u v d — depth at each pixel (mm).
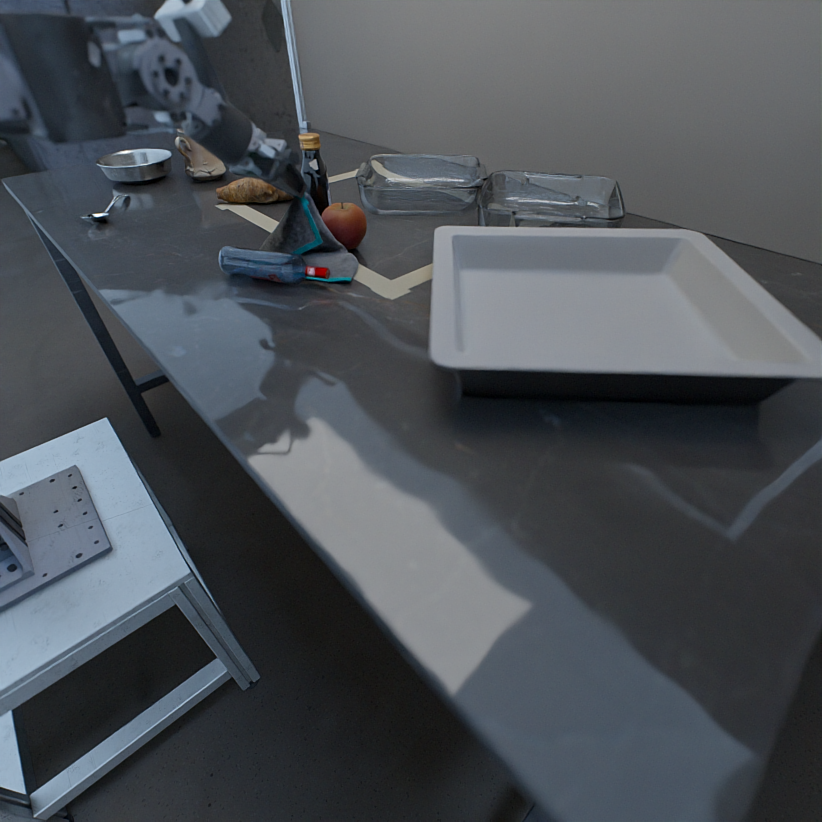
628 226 779
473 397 447
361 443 402
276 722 932
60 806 752
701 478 370
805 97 598
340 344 517
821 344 408
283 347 514
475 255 621
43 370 1827
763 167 661
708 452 391
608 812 219
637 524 338
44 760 887
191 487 1383
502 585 304
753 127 649
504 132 933
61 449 857
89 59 391
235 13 2064
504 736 242
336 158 1125
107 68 407
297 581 1157
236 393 454
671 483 367
